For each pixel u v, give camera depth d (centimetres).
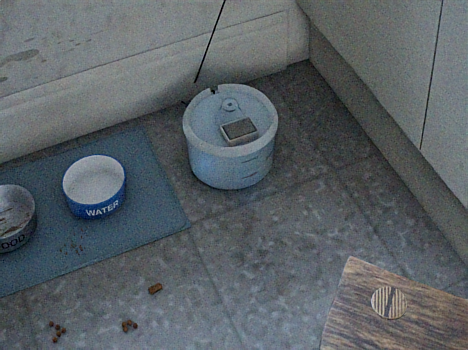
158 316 130.9
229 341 127.3
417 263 137.9
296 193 150.6
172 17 158.2
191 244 142.0
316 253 140.1
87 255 140.0
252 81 175.1
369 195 149.9
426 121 130.5
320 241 142.0
